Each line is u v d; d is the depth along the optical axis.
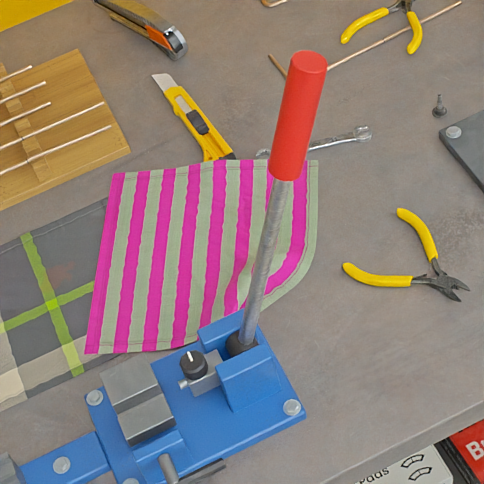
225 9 1.290
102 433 0.949
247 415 0.935
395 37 1.210
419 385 0.939
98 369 1.007
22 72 1.237
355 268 1.014
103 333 1.028
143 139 1.181
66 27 1.321
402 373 0.949
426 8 1.231
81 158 1.162
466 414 0.926
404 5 1.235
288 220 1.074
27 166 1.169
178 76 1.233
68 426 0.975
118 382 0.919
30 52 1.304
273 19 1.264
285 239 1.060
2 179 1.164
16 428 0.983
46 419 0.984
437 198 1.061
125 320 1.033
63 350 1.026
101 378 0.925
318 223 1.068
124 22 1.290
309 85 0.702
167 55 1.254
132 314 1.036
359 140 1.120
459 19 1.210
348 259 1.035
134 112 1.209
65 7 1.345
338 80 1.184
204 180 1.121
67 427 0.975
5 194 1.149
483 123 1.094
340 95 1.170
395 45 1.202
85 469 0.930
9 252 1.113
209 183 1.118
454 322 0.972
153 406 0.899
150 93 1.223
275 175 0.763
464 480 1.617
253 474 0.915
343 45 1.217
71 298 1.062
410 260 1.022
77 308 1.053
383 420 0.925
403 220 1.052
